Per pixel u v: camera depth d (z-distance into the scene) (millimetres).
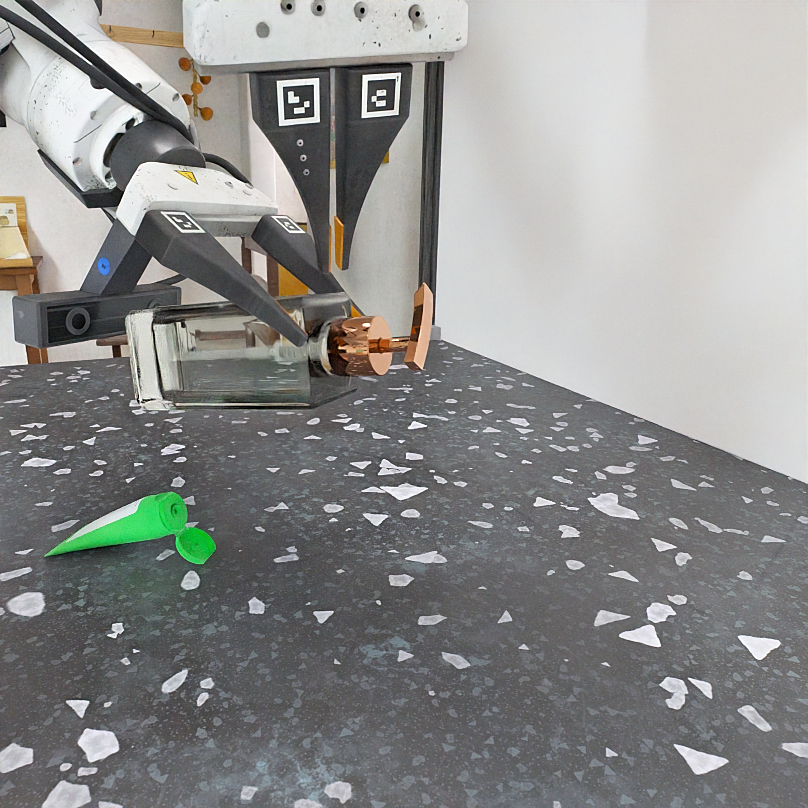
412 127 1798
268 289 1834
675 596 481
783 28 656
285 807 304
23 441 755
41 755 328
